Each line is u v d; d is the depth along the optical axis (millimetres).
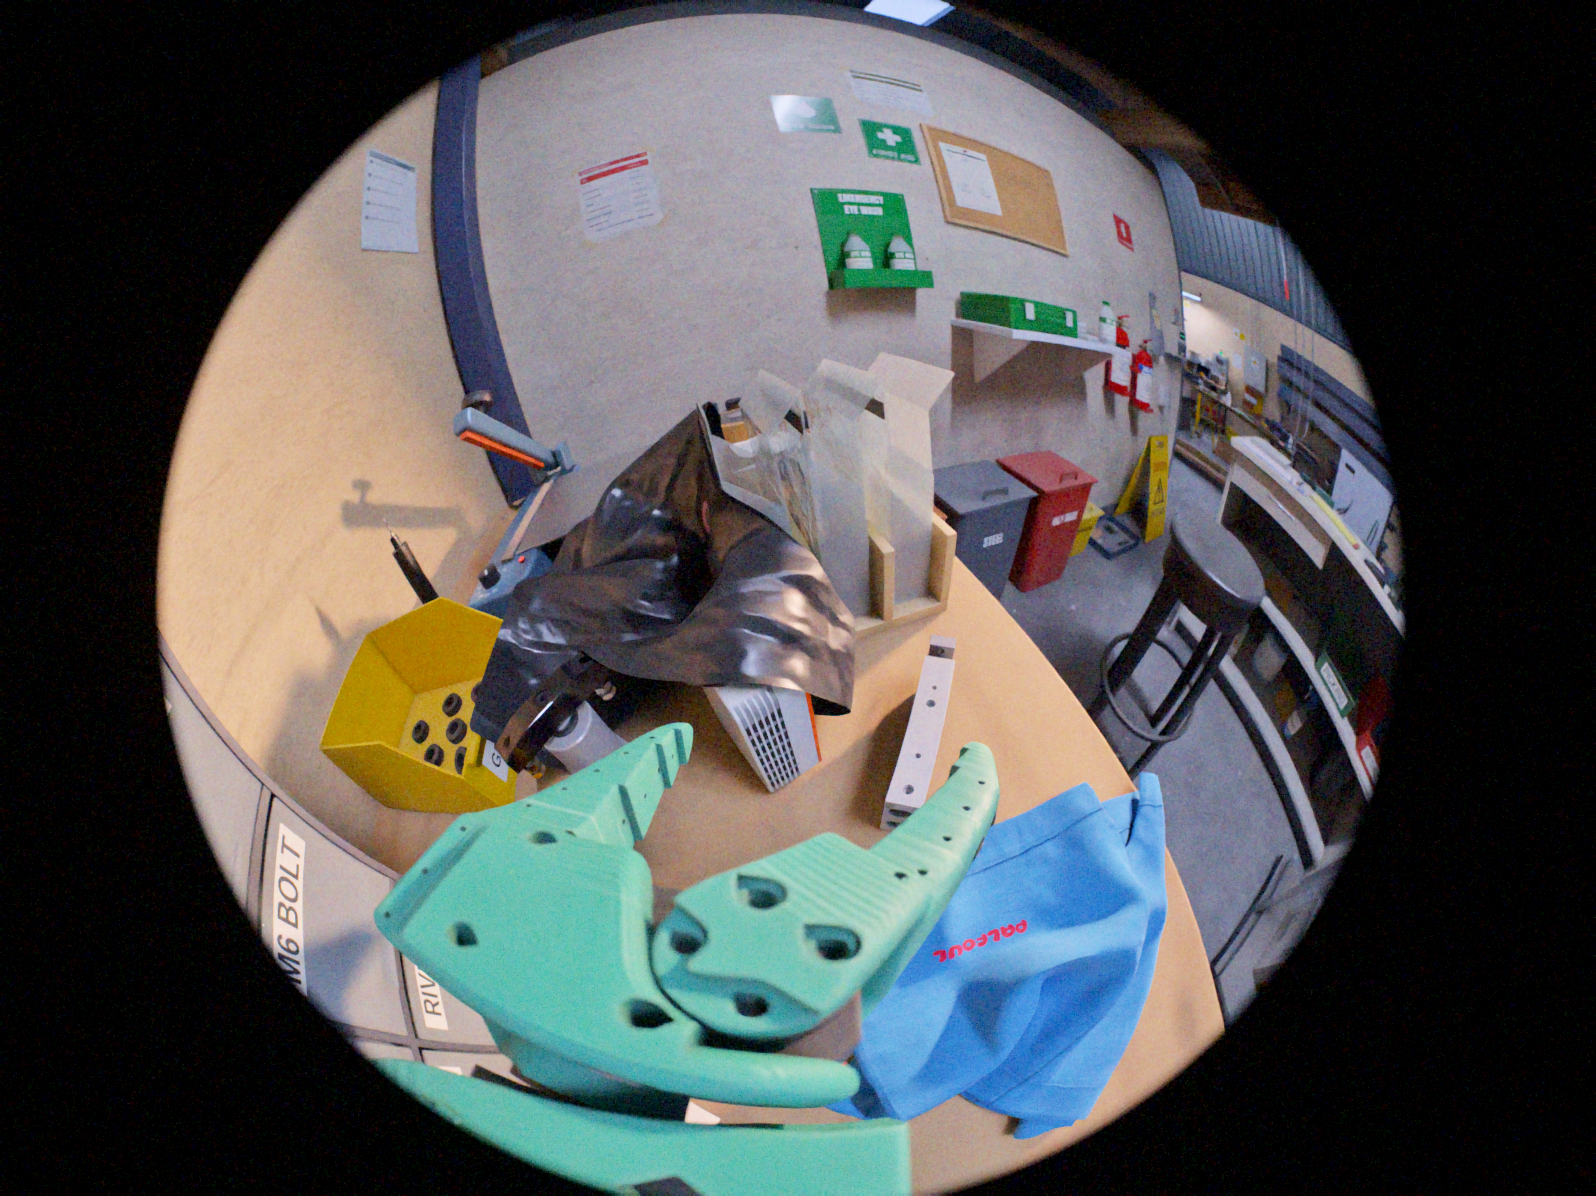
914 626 292
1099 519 1747
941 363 1112
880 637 290
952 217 750
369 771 158
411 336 350
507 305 682
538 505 453
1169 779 730
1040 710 217
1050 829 152
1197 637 972
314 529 197
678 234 710
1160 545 1535
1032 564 1387
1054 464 1282
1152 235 614
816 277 875
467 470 595
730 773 228
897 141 542
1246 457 525
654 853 191
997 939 118
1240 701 709
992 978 93
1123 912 82
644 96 303
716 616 172
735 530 215
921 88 321
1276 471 385
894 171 636
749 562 189
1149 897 83
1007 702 229
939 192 685
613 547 327
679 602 307
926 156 583
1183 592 534
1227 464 2263
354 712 199
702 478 323
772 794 214
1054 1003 69
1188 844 523
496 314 684
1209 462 1985
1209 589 449
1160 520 1539
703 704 270
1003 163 552
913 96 364
